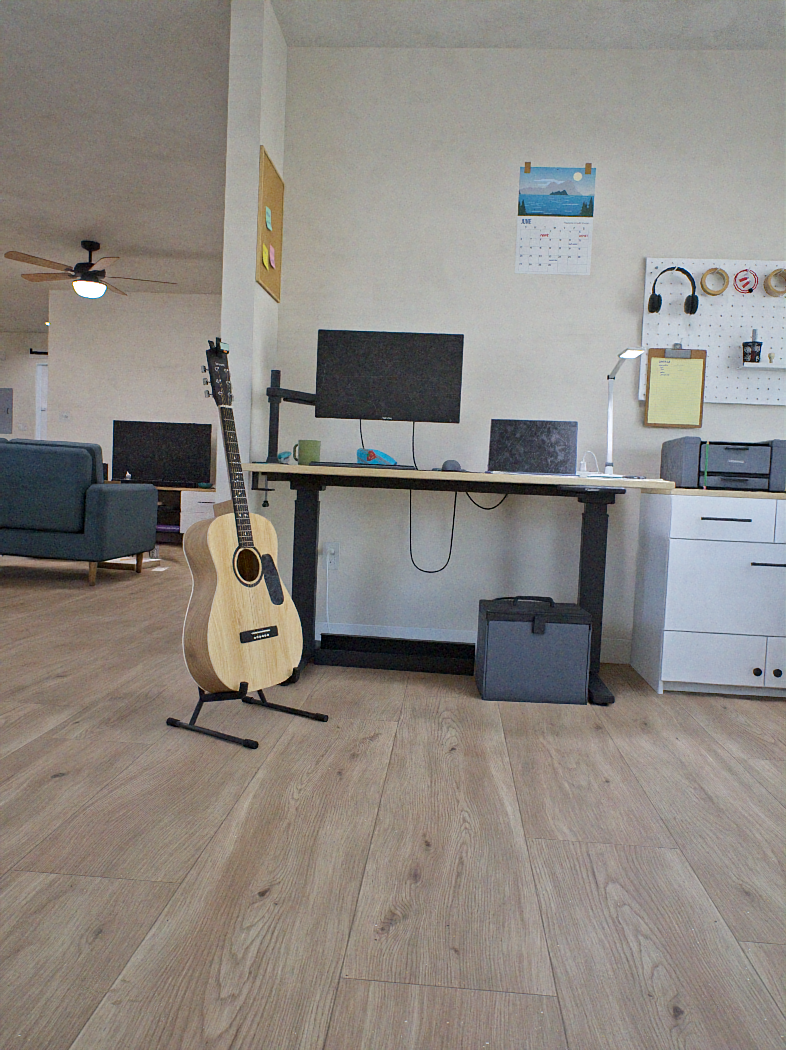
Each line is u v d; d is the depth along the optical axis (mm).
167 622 3724
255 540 2301
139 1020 1025
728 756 2165
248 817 1646
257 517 2325
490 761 2044
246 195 2897
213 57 3353
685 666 2775
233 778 1854
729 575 2749
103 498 4672
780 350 3149
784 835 1674
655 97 3155
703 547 2750
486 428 3266
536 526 3272
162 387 7891
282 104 3205
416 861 1488
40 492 4671
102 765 1898
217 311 7815
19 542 4706
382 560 3323
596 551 2896
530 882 1428
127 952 1169
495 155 3208
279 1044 993
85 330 7915
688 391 3174
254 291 2913
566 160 3190
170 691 2561
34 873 1383
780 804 1842
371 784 1854
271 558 2344
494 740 2213
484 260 3232
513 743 2194
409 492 3301
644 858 1541
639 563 3174
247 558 2401
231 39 2873
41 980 1096
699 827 1695
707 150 3151
